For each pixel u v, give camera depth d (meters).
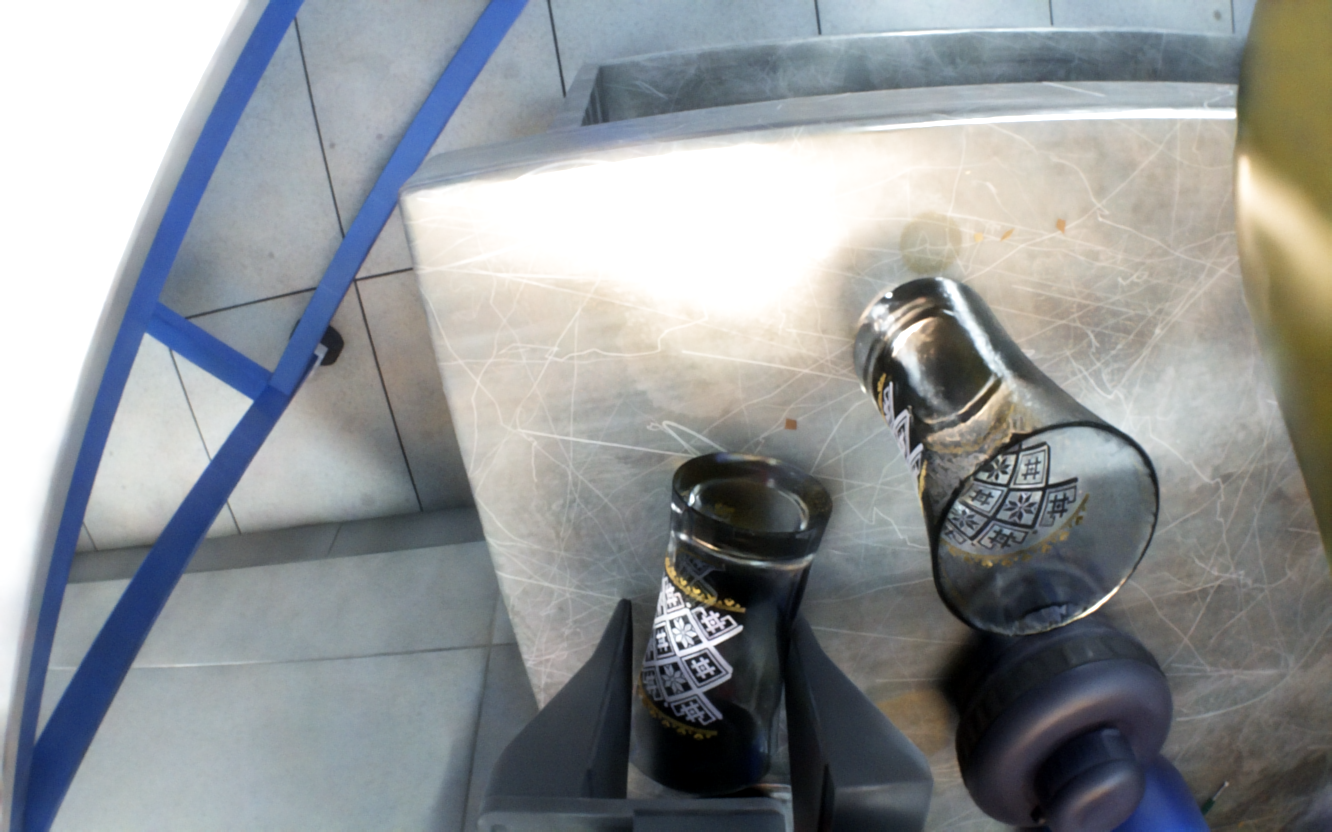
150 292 0.215
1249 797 0.327
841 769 0.174
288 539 1.258
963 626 0.261
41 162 0.163
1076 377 0.223
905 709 0.277
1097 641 0.234
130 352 0.226
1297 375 0.052
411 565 1.169
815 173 0.197
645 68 0.835
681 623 0.215
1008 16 0.968
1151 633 0.268
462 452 0.230
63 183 0.166
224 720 0.935
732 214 0.201
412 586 1.127
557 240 0.203
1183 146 0.192
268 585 1.168
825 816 0.180
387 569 1.167
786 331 0.215
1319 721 0.306
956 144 0.194
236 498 1.262
